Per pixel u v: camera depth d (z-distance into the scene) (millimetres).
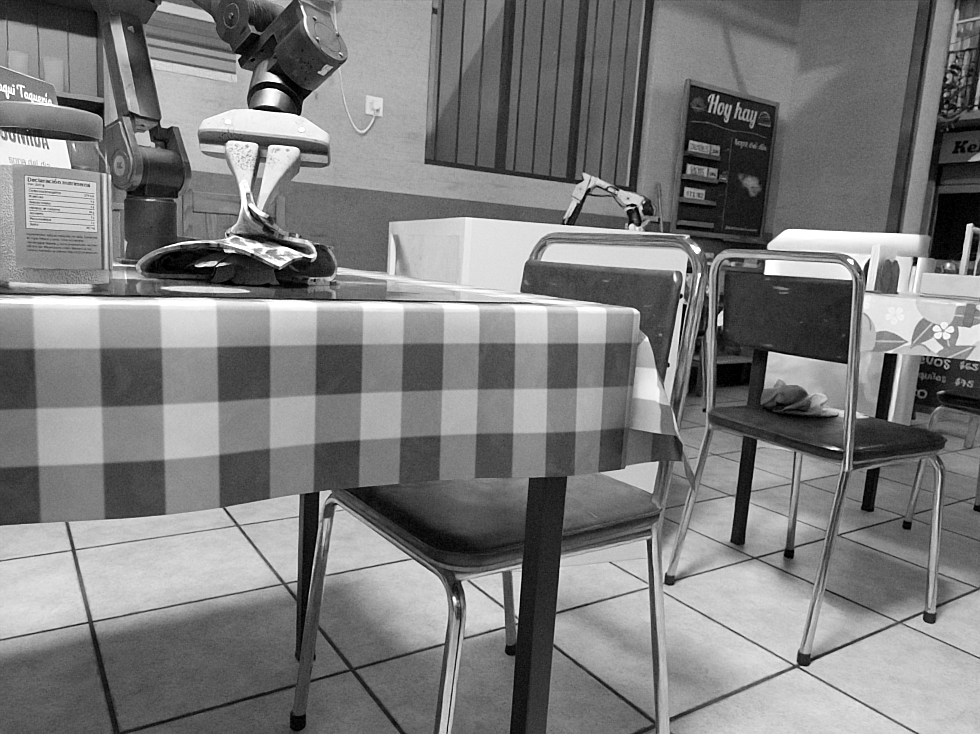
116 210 2553
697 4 4446
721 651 1545
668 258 1862
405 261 2386
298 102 815
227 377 508
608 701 1345
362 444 575
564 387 673
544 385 660
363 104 3414
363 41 3365
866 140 4620
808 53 4927
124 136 931
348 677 1368
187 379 493
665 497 1065
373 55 3402
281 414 535
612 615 1671
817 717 1337
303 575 1372
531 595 770
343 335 554
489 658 1462
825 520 2404
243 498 524
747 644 1581
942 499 1674
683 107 4493
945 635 1677
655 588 1089
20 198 478
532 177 4065
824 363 3164
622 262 1818
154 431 484
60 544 1857
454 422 617
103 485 473
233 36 816
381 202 3543
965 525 2444
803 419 1710
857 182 4678
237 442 516
